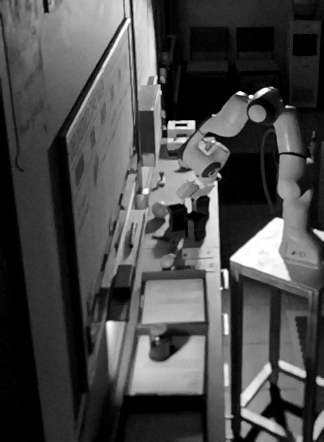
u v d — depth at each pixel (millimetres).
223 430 1833
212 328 2245
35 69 1140
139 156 2637
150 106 2699
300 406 3059
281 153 2482
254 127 6422
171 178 3349
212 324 2265
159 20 3897
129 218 2297
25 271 1067
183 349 2131
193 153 2655
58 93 1318
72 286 1430
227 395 3124
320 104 7062
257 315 3690
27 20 1092
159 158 3585
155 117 2720
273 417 2997
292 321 3636
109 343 1943
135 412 1889
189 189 2744
